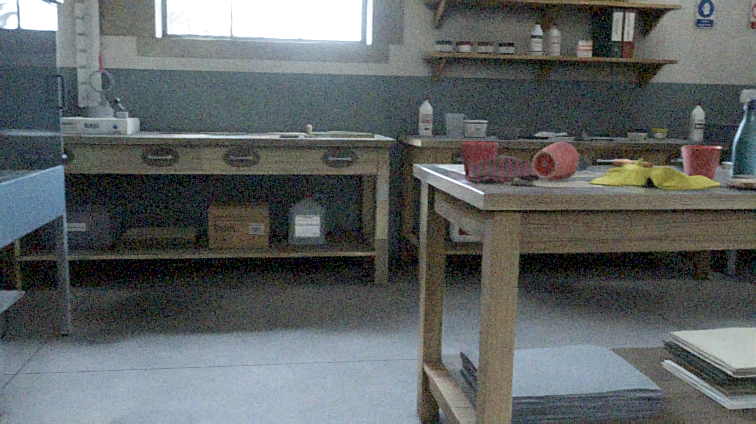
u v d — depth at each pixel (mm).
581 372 2113
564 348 2330
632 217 1736
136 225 4642
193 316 3603
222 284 4246
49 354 3028
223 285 4223
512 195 1644
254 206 4344
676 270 4852
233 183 4697
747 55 5125
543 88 4926
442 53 4468
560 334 3430
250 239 4270
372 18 4671
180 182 4643
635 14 4631
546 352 2295
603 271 4780
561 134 4755
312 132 4354
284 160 4054
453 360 2444
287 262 4835
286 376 2836
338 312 3721
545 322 3617
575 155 1913
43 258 3931
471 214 1915
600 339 3367
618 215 1730
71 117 4189
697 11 5002
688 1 4993
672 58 5040
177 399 2597
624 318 3713
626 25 4633
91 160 3891
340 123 4746
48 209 2965
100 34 4427
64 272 3221
